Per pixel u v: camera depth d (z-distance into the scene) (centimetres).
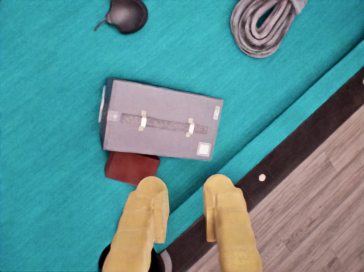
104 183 50.8
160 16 48.6
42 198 48.0
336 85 57.7
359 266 189.1
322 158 162.6
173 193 55.3
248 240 19.0
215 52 52.8
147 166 47.4
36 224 48.4
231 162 53.5
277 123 55.0
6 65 43.0
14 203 46.8
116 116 36.3
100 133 44.9
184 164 54.9
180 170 54.9
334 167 166.6
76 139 48.0
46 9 43.3
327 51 60.4
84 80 46.7
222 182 24.3
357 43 62.4
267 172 56.3
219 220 21.2
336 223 175.3
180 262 53.9
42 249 49.5
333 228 175.3
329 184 167.8
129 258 17.8
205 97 39.7
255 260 17.3
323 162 163.3
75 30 45.0
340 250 180.7
